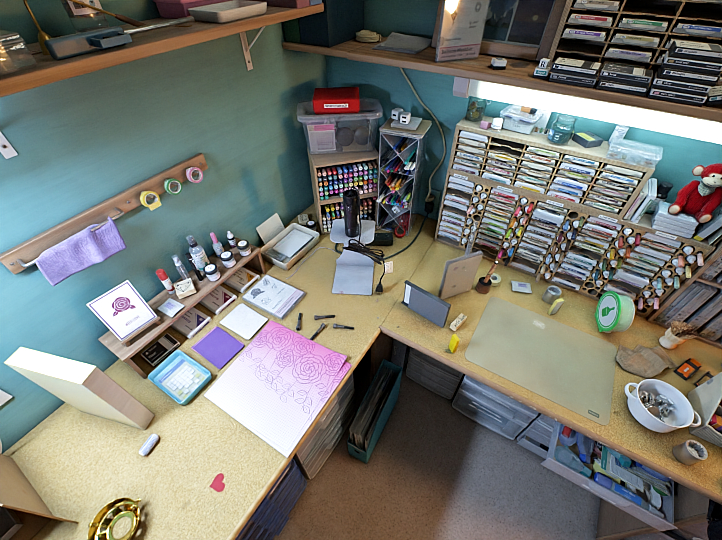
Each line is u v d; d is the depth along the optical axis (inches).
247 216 50.77
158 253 40.44
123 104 31.30
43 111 26.67
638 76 27.32
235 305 46.82
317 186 50.37
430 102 47.38
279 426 35.08
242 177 47.03
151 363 39.84
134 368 37.28
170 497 30.85
